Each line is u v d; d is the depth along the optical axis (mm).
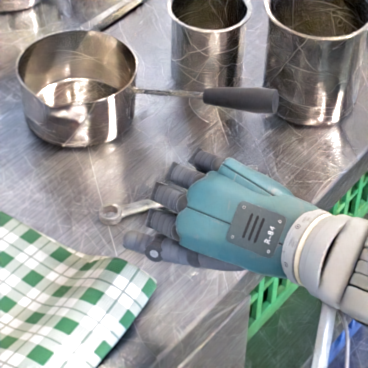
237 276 981
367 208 1554
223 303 971
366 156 1129
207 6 1189
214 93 1062
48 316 907
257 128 1137
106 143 1103
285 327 1396
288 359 1358
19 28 1240
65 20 1257
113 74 1162
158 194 878
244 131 1132
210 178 841
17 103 1140
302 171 1092
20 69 1100
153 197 886
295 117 1139
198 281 973
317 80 1102
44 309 920
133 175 1071
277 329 1393
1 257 968
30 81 1133
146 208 1029
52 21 1254
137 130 1121
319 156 1111
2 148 1087
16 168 1066
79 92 1159
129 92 1086
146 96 1164
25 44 1218
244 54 1233
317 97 1117
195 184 842
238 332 1039
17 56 1200
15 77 1172
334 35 1185
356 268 778
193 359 971
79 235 1005
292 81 1111
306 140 1128
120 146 1101
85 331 892
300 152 1114
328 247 791
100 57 1156
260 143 1120
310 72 1096
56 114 1059
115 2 1292
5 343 887
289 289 1420
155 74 1194
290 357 1361
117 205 1025
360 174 1138
